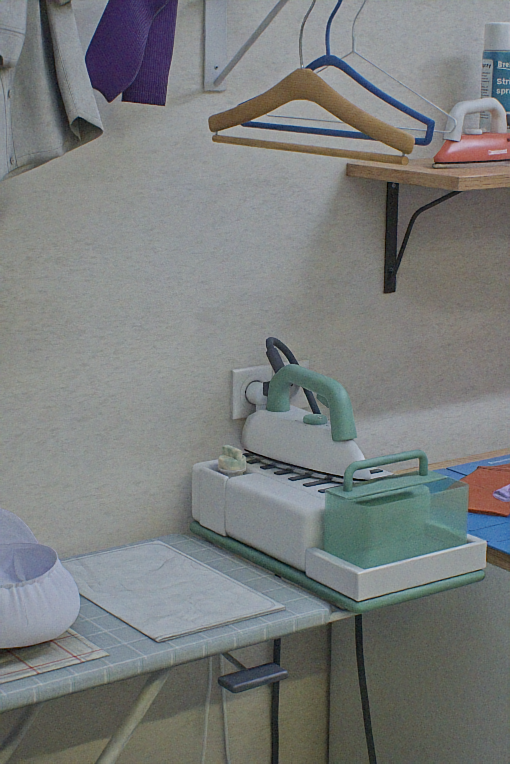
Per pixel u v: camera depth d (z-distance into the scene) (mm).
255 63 2355
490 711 2343
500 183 2333
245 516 2239
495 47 2511
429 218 2624
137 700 1993
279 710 2643
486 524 2375
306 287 2497
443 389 2722
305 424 2302
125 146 2250
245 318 2438
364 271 2563
